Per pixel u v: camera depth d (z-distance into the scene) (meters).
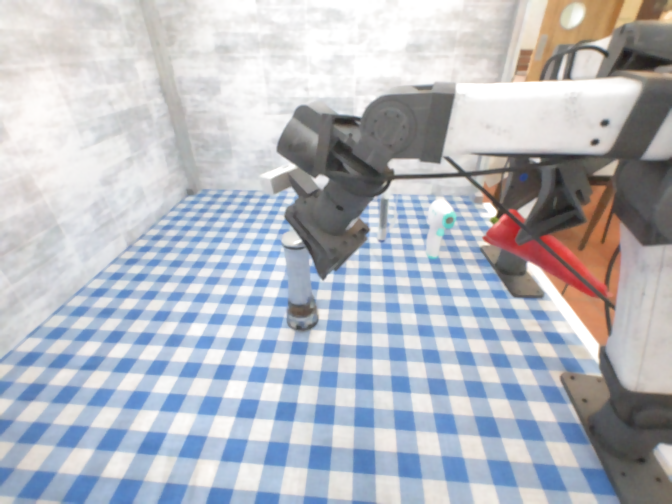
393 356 0.570
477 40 0.895
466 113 0.271
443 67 0.937
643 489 0.391
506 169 0.304
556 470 0.418
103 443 0.450
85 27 0.719
